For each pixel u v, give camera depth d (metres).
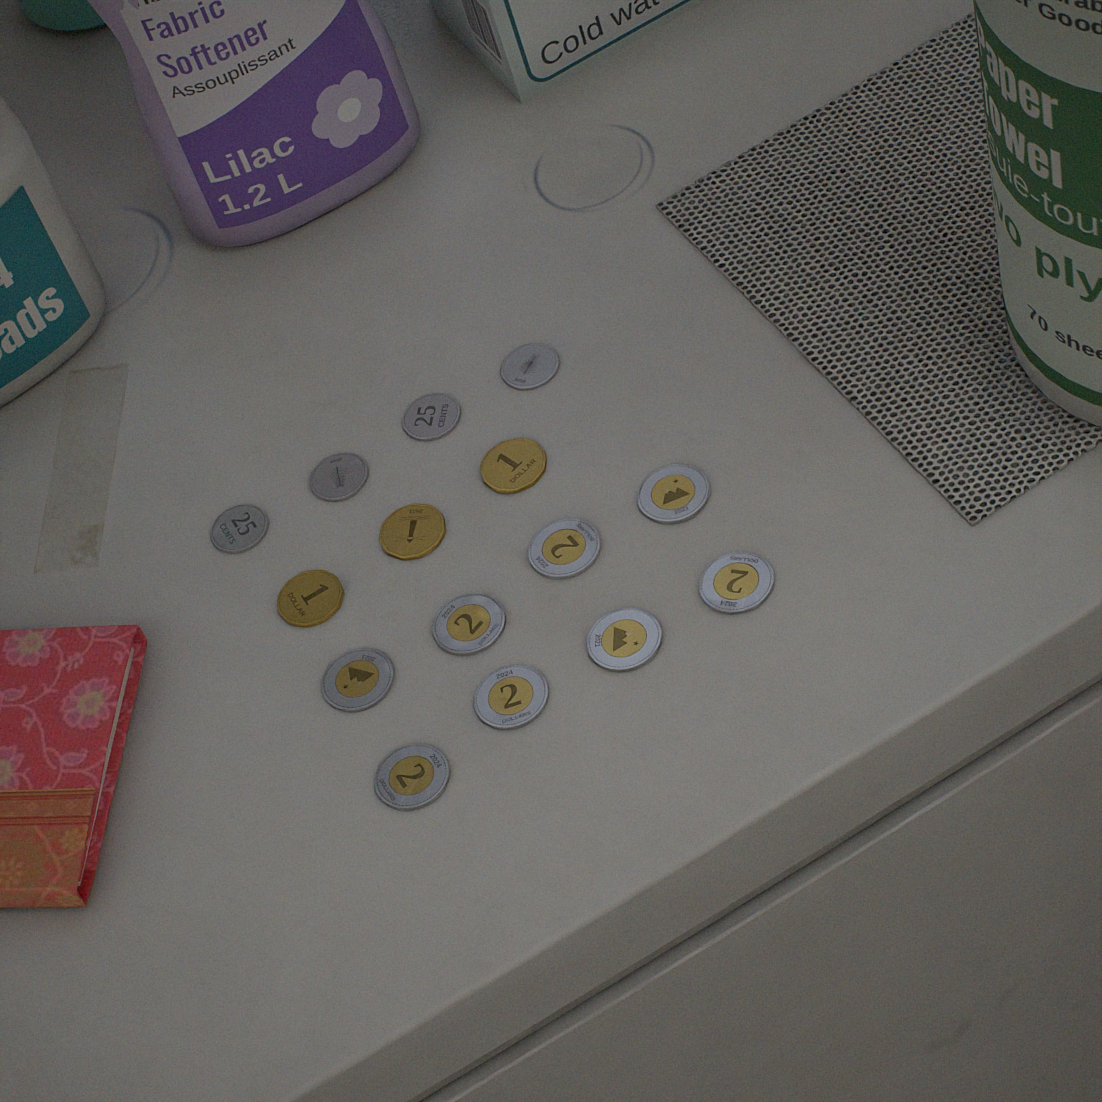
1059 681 0.979
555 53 1.174
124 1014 0.947
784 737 0.955
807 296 1.076
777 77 1.158
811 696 0.963
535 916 0.934
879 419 1.029
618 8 1.175
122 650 1.026
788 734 0.955
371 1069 0.923
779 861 0.964
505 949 0.928
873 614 0.978
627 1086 1.023
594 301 1.102
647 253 1.112
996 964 1.107
